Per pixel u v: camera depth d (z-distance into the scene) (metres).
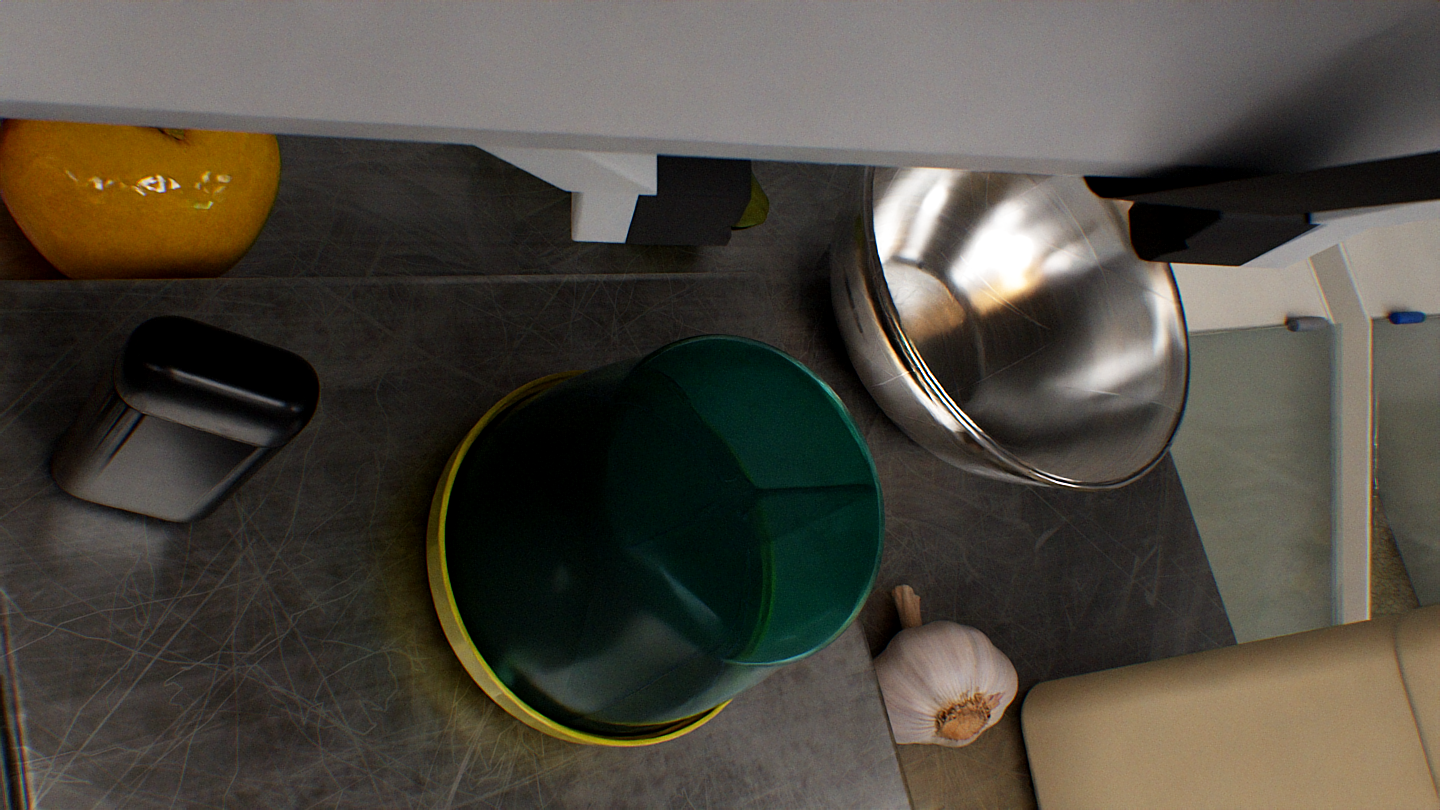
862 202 0.544
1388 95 0.070
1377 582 1.332
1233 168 0.080
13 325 0.337
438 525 0.362
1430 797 0.465
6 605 0.317
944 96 0.070
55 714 0.316
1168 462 0.739
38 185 0.388
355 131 0.075
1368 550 1.102
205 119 0.073
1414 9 0.061
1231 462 1.128
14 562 0.321
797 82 0.068
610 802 0.388
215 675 0.338
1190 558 0.723
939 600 0.608
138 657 0.329
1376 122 0.074
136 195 0.389
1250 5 0.061
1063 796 0.586
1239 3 0.060
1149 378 0.647
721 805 0.408
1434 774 0.463
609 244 0.565
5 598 0.318
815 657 0.447
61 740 0.315
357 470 0.376
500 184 0.542
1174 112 0.072
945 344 0.665
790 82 0.068
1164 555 0.711
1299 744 0.502
